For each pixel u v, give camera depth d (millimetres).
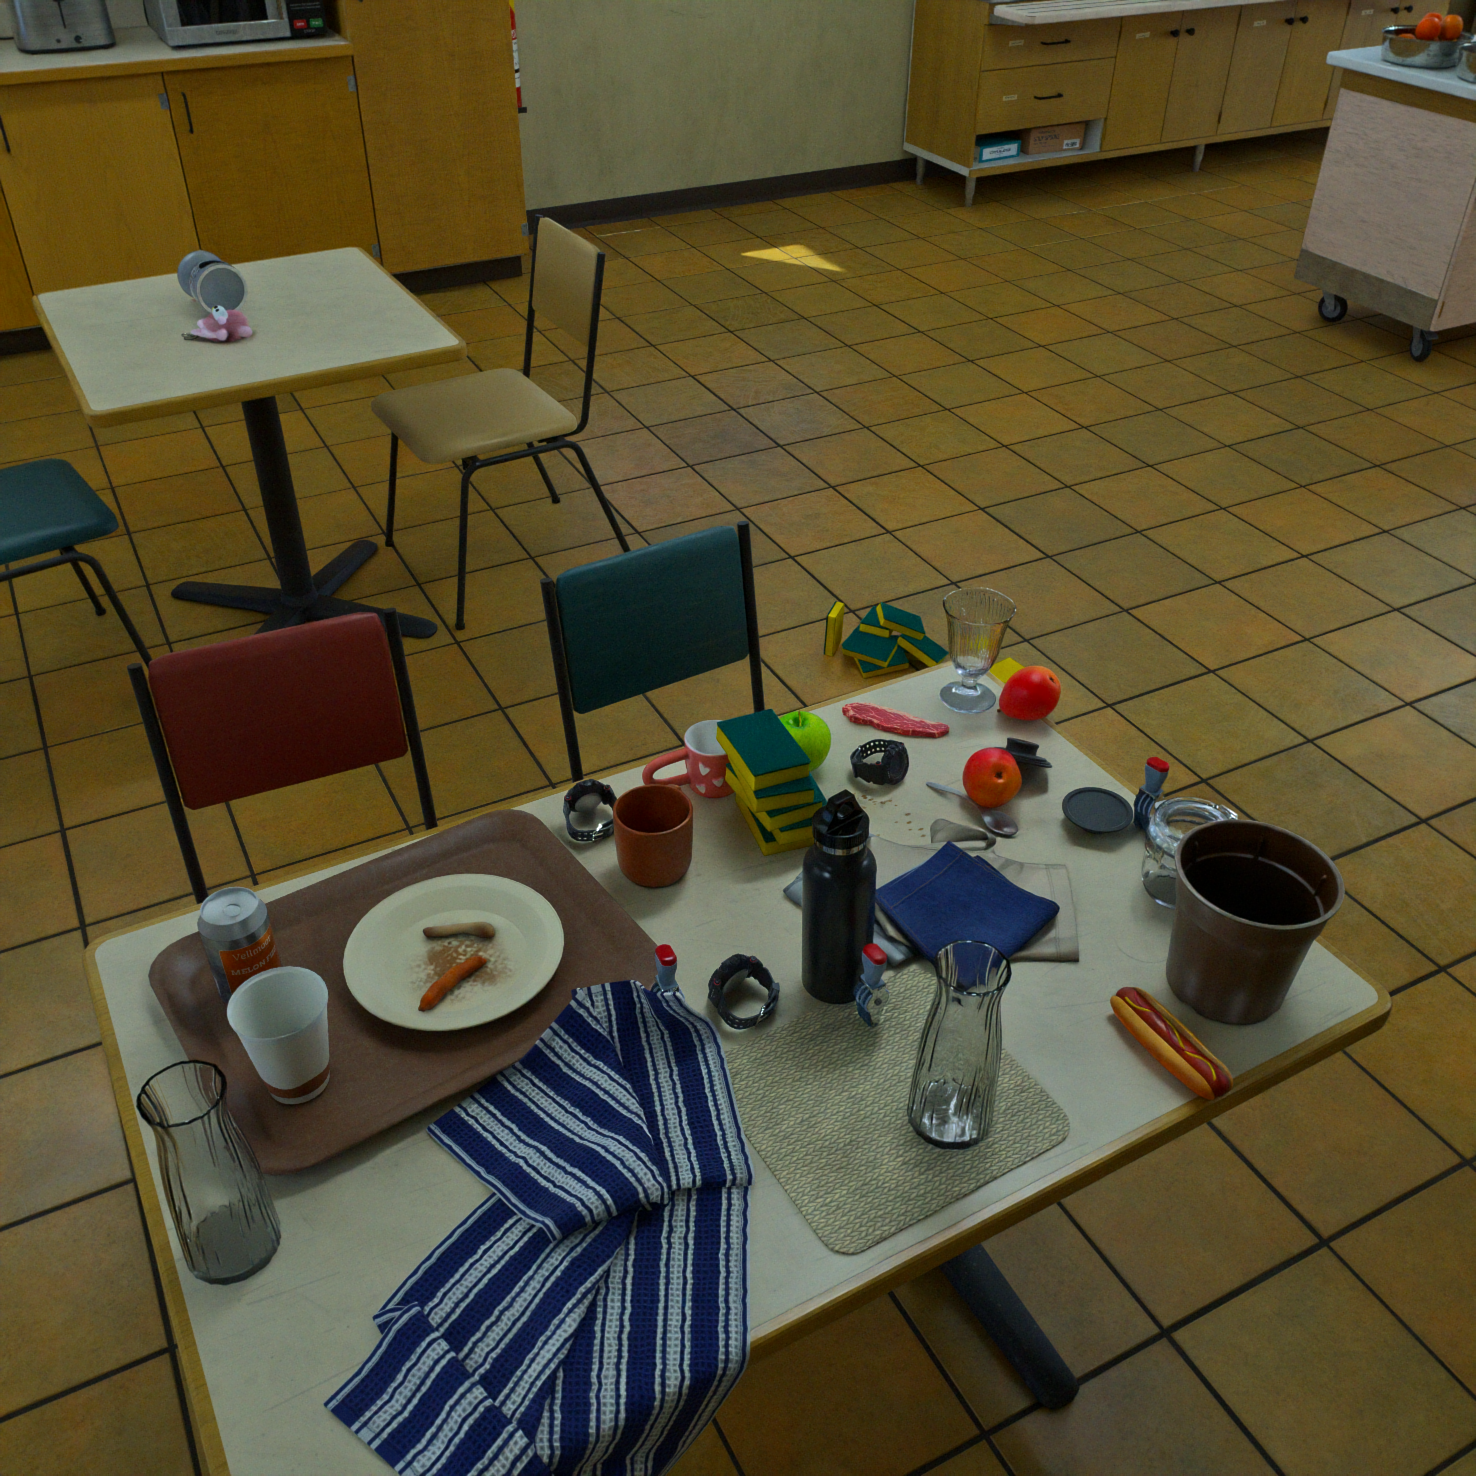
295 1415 1098
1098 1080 1374
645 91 5871
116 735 3065
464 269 5405
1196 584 3638
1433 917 2643
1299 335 5088
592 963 1490
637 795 1595
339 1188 1266
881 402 4564
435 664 3301
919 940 1500
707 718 3137
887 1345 1944
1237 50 6498
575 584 2029
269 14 4633
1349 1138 2232
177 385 2733
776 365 4810
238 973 1390
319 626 1900
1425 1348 1950
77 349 2878
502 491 4025
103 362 2823
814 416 4469
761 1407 1871
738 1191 1264
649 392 4611
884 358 4870
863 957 1377
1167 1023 1393
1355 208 4856
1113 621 3487
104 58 4461
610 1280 1191
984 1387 1896
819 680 3263
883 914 1532
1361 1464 1818
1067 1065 1388
